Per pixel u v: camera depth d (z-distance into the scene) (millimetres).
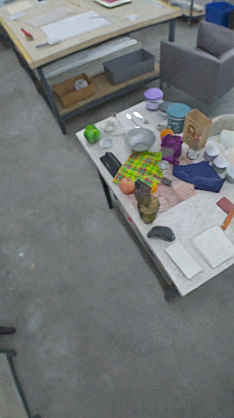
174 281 882
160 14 1982
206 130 1051
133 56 2624
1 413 1067
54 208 2159
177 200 1045
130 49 2736
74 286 1792
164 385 1404
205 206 1015
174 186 1082
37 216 2141
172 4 3651
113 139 1276
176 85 2304
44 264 1909
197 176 1080
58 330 1652
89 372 1496
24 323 1701
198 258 912
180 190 1068
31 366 1550
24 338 1648
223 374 1384
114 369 1488
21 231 2086
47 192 2258
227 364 1409
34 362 1561
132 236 1928
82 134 1327
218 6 3167
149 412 1337
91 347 1572
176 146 1062
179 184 1084
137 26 1961
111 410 1368
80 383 1468
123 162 1190
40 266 1905
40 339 1634
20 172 2430
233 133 1577
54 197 2219
